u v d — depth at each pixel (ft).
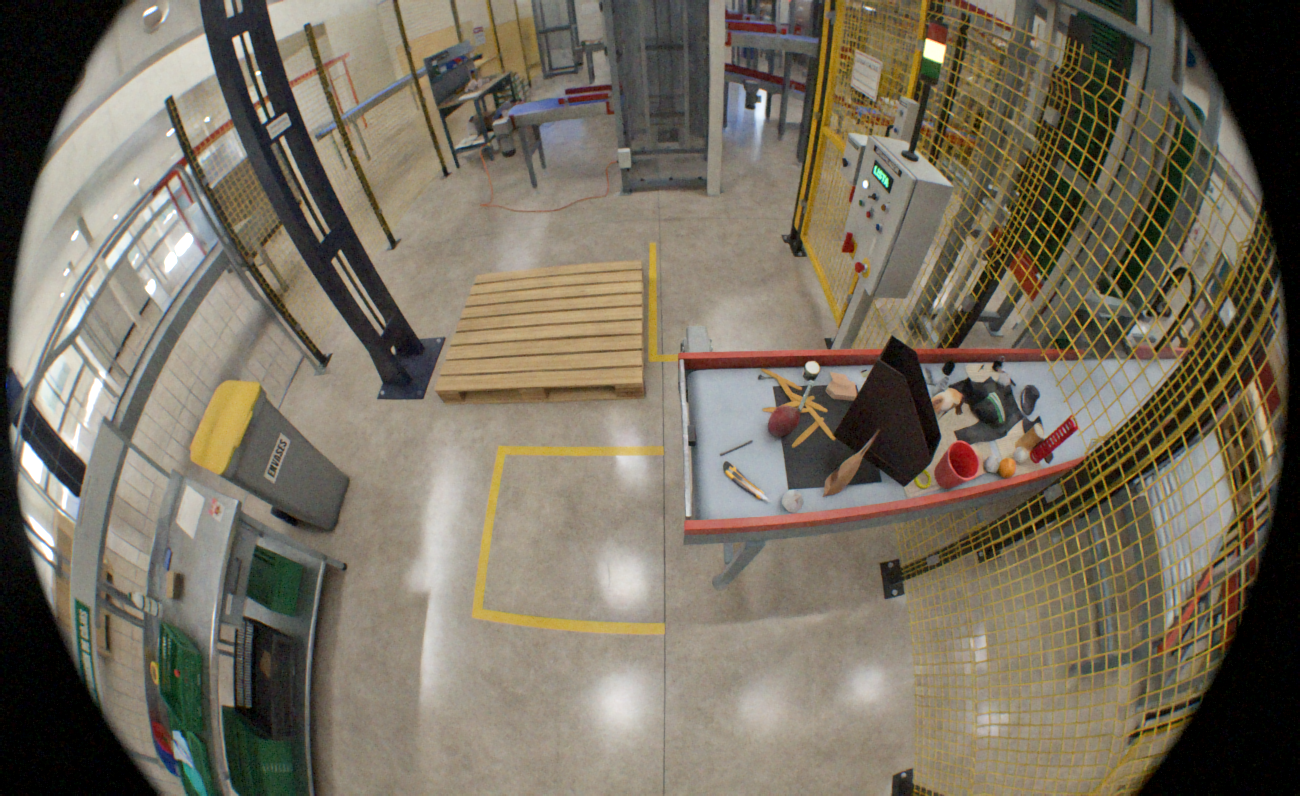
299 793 1.932
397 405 7.354
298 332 7.245
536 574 5.393
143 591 3.438
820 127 6.781
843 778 3.140
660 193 11.429
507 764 3.587
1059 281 3.549
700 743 3.815
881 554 5.151
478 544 5.672
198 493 3.135
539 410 7.117
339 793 2.554
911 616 4.480
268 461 4.244
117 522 4.409
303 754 2.532
